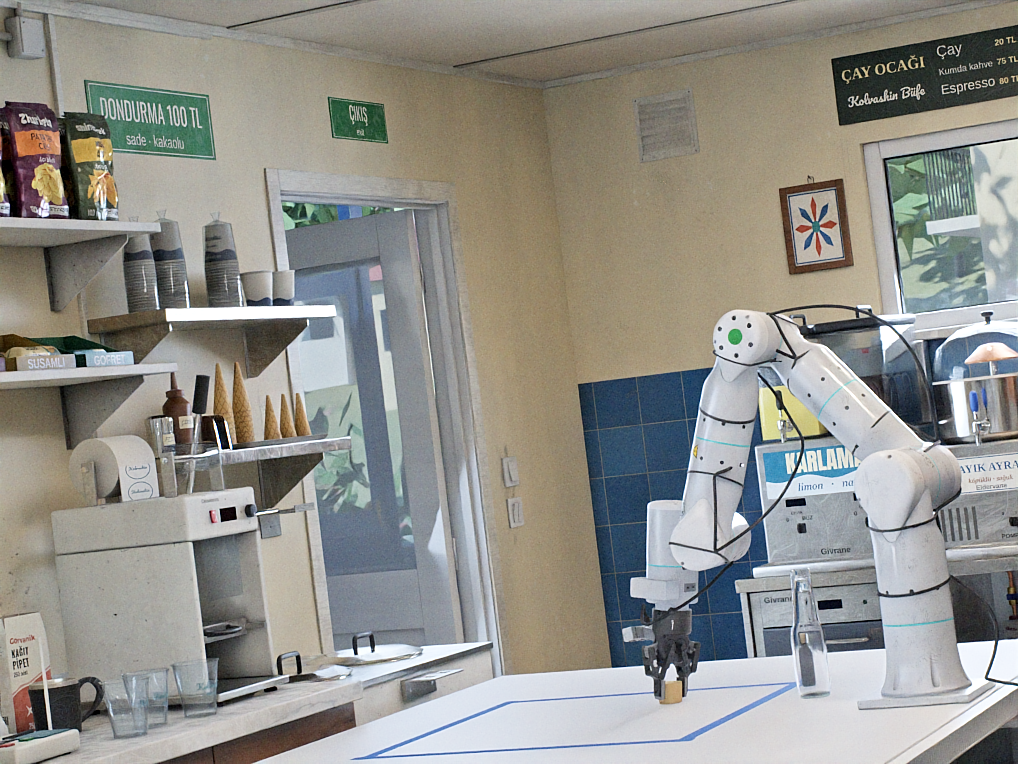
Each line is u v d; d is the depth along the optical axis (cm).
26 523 501.4
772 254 723.7
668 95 735.9
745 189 726.7
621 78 743.2
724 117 728.8
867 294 711.2
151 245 537.2
